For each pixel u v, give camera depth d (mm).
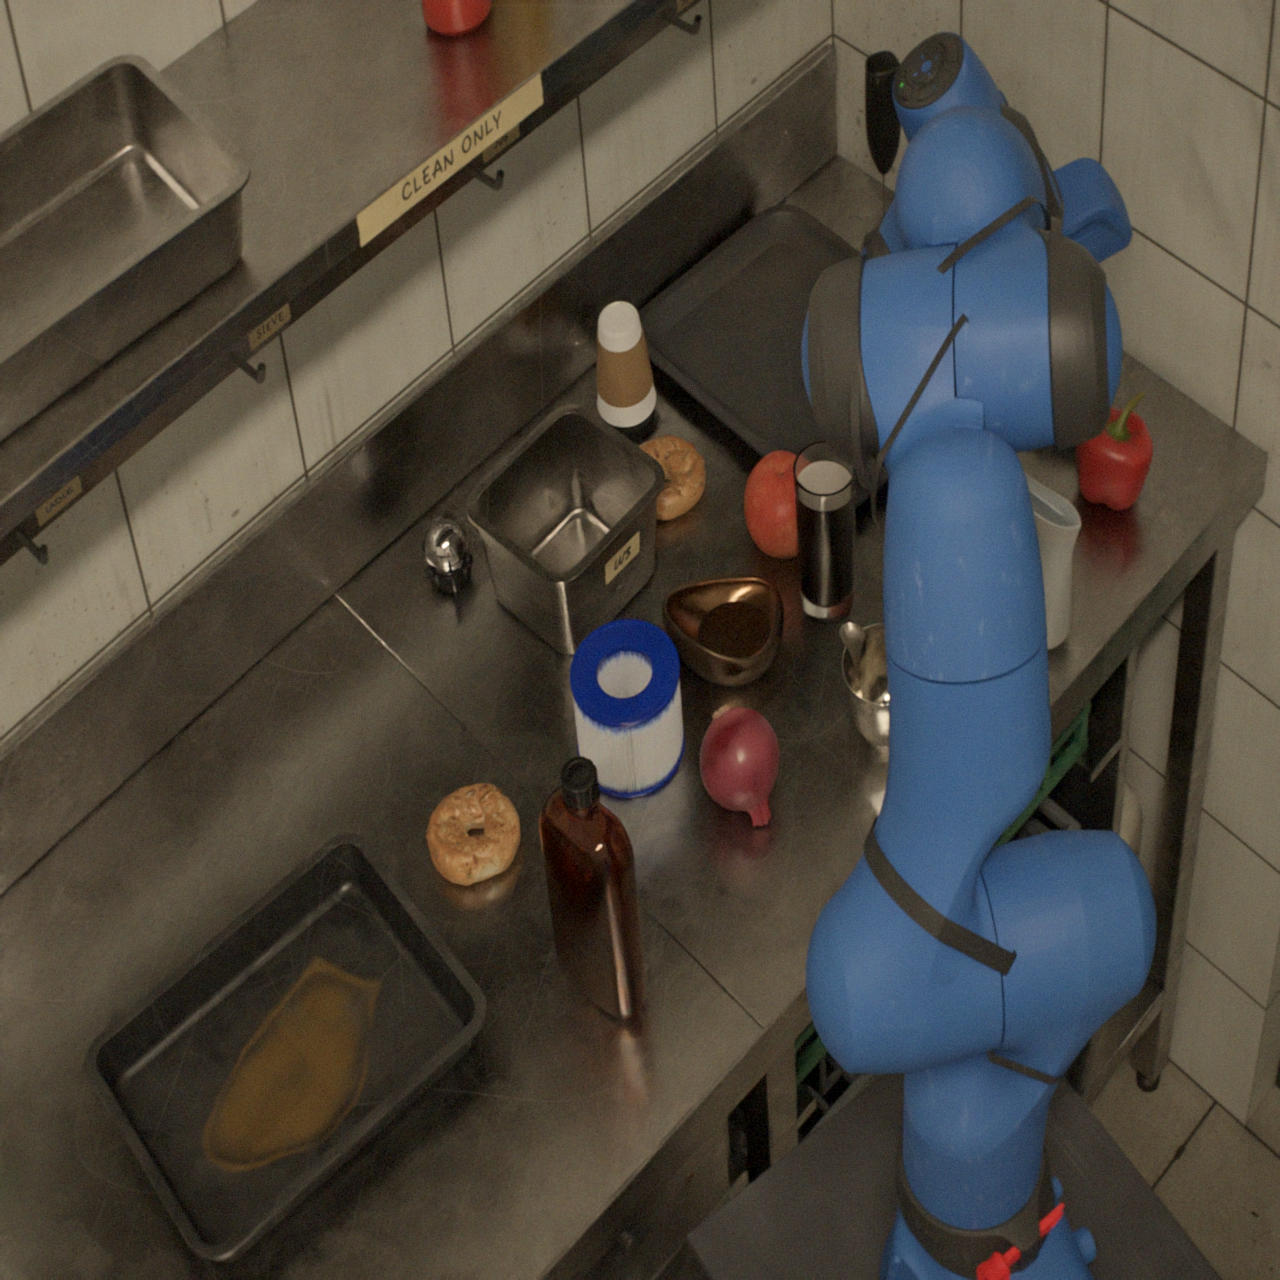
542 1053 1903
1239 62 2067
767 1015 1905
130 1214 1838
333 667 2190
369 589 2249
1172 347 2317
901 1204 1658
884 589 1417
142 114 1753
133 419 1608
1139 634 2170
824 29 2519
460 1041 1867
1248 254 2169
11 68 1735
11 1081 1928
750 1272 1769
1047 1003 1471
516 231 2267
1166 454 2262
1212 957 2722
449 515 2301
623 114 2320
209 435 2058
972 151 1457
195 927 2014
